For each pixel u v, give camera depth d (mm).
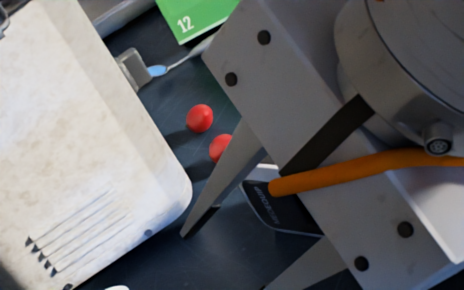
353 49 308
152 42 903
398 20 289
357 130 325
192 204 667
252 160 404
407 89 295
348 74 310
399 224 318
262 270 576
